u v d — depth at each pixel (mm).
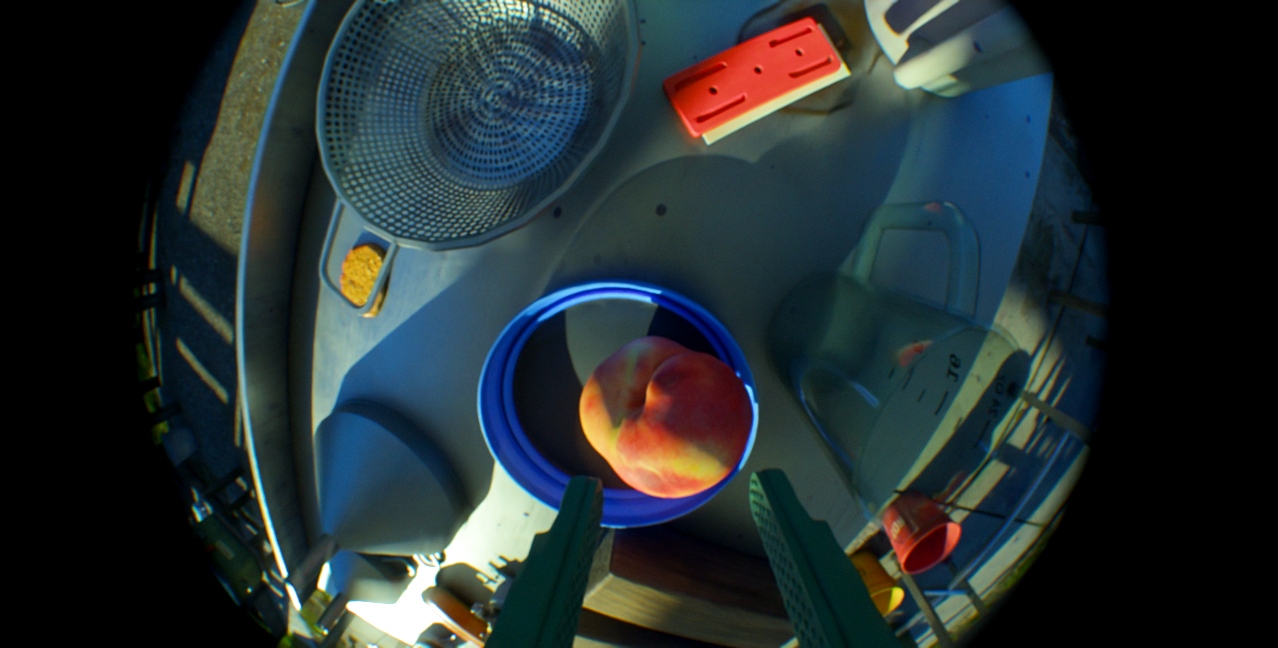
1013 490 1182
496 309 254
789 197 224
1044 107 176
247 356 228
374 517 230
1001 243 211
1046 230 922
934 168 207
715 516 279
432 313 259
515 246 244
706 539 285
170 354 1489
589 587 226
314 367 283
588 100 217
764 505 104
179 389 1552
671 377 172
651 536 264
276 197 215
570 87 219
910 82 142
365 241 252
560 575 76
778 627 223
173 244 1280
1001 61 114
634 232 236
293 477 322
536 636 56
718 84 203
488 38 213
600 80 200
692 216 232
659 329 245
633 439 169
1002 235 209
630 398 192
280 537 298
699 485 169
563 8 191
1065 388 1043
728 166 223
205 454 1667
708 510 278
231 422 1496
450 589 336
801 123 212
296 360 285
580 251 242
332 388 286
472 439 280
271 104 174
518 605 64
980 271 218
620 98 153
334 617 255
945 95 188
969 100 190
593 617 259
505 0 194
